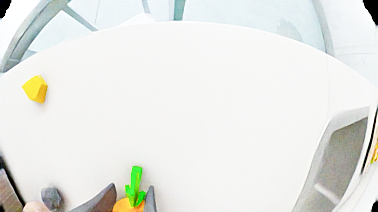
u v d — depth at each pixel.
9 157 0.079
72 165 0.096
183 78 0.096
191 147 0.105
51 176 0.094
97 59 0.086
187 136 0.103
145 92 0.095
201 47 0.094
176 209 0.114
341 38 0.778
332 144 0.346
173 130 0.101
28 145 0.085
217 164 0.110
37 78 0.068
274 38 0.099
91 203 0.066
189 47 0.093
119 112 0.094
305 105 0.114
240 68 0.100
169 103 0.098
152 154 0.102
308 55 0.106
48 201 0.073
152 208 0.072
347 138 0.271
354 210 0.183
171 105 0.098
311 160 0.130
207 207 0.118
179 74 0.095
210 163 0.109
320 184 0.371
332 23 0.825
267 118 0.109
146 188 0.107
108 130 0.095
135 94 0.094
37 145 0.087
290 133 0.116
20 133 0.081
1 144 0.072
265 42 0.098
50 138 0.089
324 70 0.112
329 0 0.673
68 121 0.090
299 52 0.104
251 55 0.099
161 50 0.091
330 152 0.352
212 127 0.104
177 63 0.094
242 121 0.107
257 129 0.109
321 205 0.280
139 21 0.648
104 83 0.090
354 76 0.127
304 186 0.135
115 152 0.099
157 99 0.096
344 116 0.130
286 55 0.102
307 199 0.347
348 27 0.593
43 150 0.089
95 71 0.087
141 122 0.098
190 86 0.098
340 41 0.812
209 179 0.112
